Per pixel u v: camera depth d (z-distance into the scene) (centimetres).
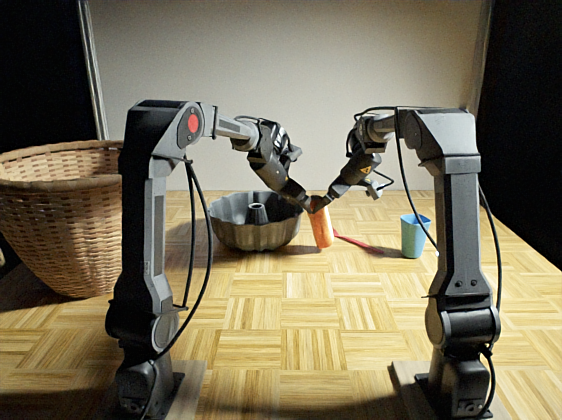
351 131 96.8
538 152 214.8
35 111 441.8
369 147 92.4
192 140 59.6
